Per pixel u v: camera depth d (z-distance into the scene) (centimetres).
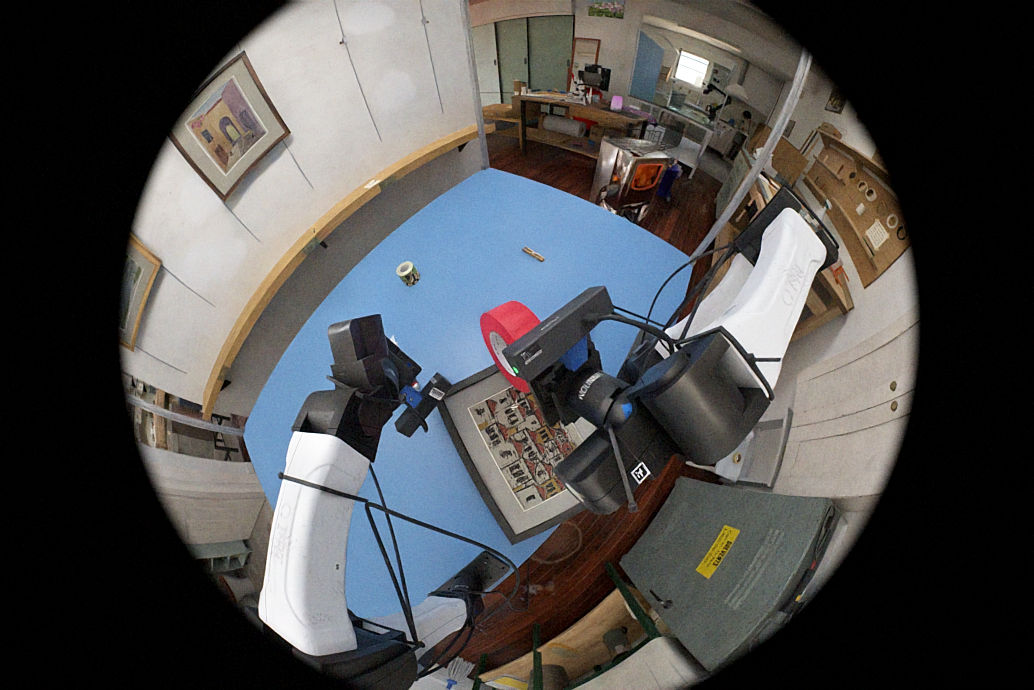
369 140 55.2
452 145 74.3
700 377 10.4
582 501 15.1
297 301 67.0
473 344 50.3
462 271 59.2
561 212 68.5
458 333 51.6
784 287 9.0
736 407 9.2
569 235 63.6
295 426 12.6
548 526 31.7
